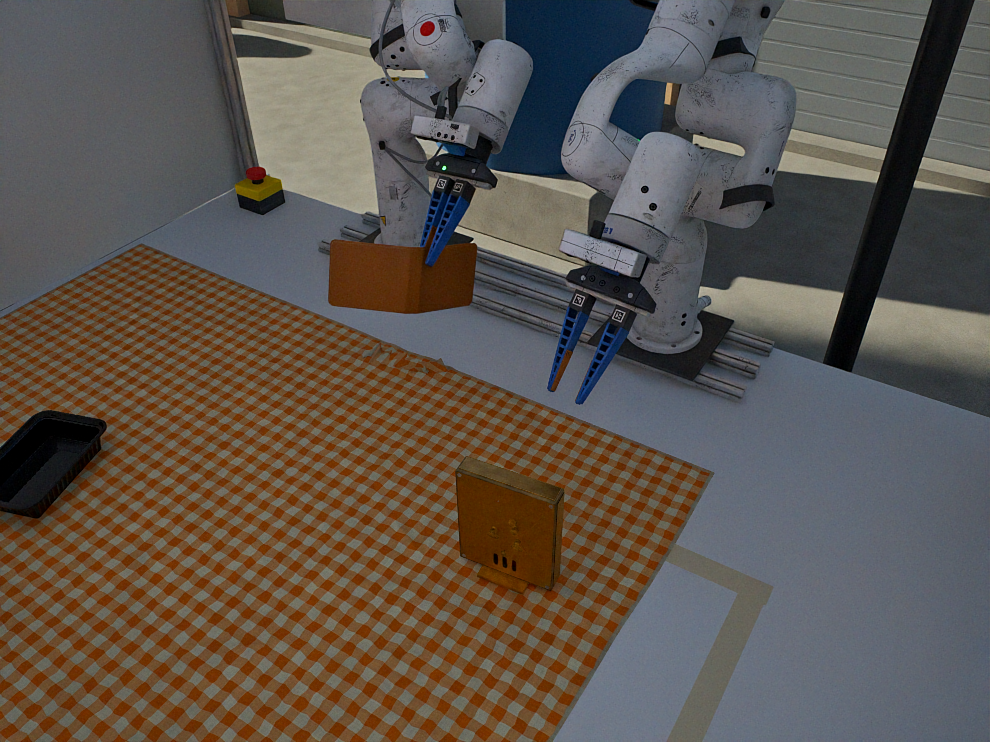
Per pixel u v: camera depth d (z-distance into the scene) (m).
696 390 1.259
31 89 1.367
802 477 1.116
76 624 0.947
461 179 1.091
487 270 1.534
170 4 1.531
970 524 1.049
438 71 1.090
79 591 0.982
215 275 1.529
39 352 1.350
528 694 0.874
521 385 1.273
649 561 1.008
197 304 1.455
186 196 1.706
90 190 1.518
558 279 1.473
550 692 0.875
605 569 0.999
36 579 0.996
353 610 0.957
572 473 1.125
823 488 1.100
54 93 1.402
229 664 0.905
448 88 1.048
